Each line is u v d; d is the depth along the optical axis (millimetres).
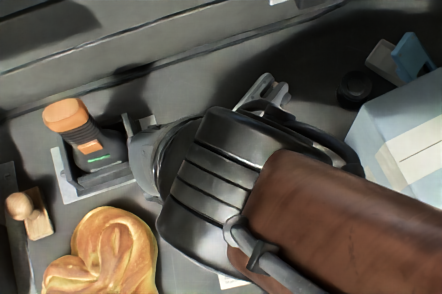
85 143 587
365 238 169
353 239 171
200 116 344
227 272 240
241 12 673
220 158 244
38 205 662
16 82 654
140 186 427
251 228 209
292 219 194
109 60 680
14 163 699
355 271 166
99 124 644
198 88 712
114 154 632
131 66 714
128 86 719
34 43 590
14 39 570
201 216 245
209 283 640
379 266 160
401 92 556
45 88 693
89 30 602
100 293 599
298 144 241
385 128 546
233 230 209
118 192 679
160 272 647
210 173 246
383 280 158
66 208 677
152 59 715
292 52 718
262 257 189
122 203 674
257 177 238
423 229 159
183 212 248
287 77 708
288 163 216
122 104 712
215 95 707
